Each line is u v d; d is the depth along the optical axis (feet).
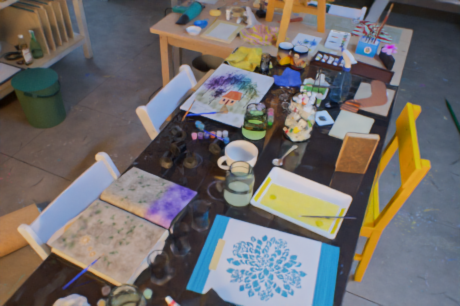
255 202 4.754
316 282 4.038
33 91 8.854
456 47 12.917
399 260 7.195
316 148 5.517
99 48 12.502
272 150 5.473
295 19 8.442
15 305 3.836
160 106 6.434
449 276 6.980
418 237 7.561
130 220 4.410
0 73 9.957
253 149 5.102
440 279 6.935
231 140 5.609
